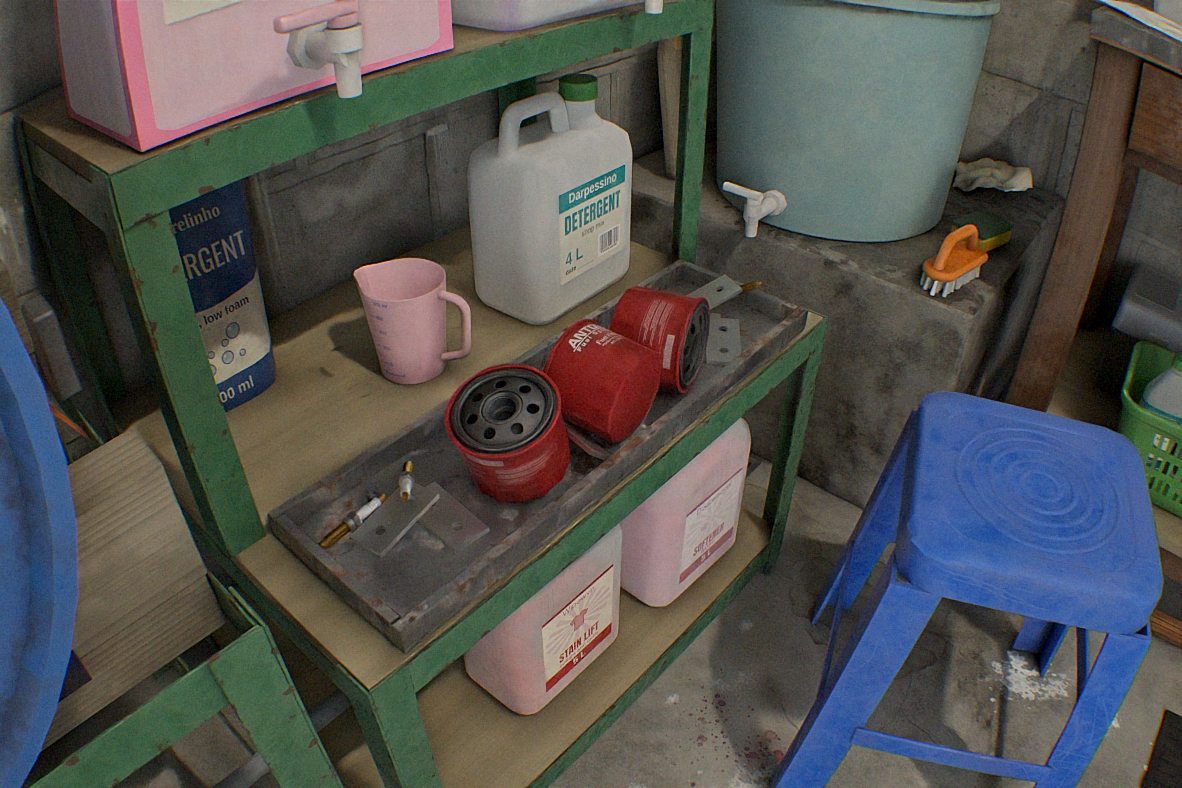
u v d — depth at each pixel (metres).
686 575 1.104
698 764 1.001
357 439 0.827
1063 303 0.989
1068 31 1.259
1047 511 0.725
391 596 0.664
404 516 0.724
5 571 0.288
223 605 0.466
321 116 0.589
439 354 0.897
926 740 1.011
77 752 0.349
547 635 0.904
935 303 1.095
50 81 0.676
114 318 0.854
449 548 0.707
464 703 0.997
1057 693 1.048
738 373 0.886
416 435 0.802
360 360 0.938
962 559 0.684
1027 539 0.700
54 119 0.611
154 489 0.403
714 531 1.110
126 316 0.866
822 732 0.842
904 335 1.151
